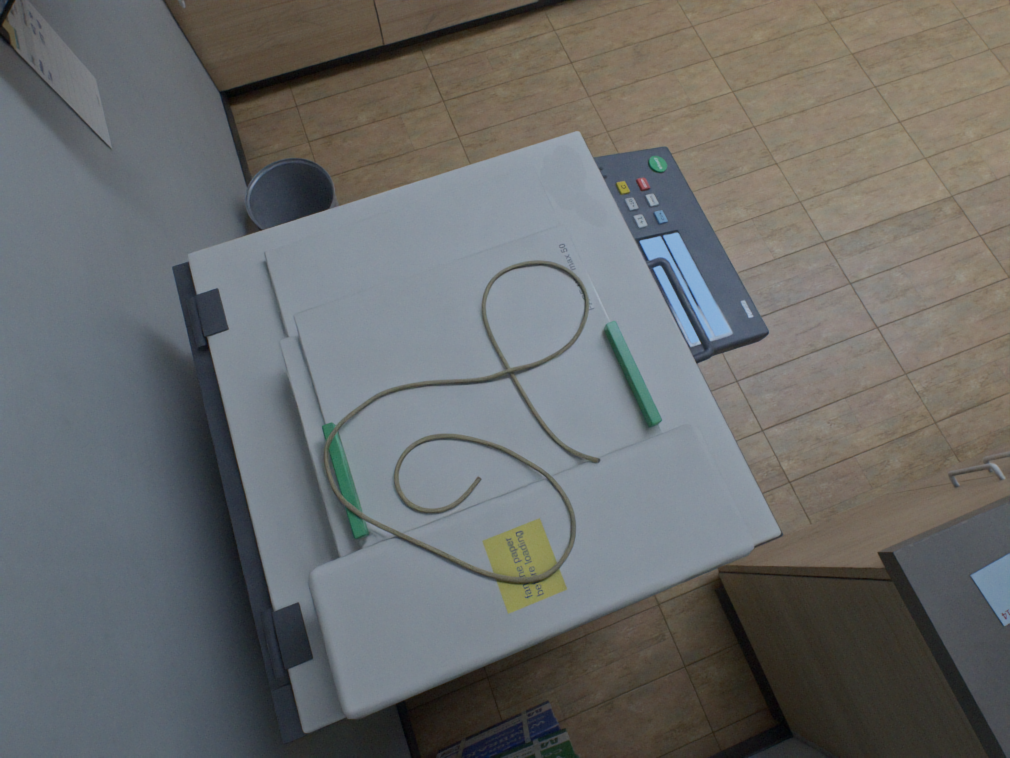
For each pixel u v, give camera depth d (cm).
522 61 227.2
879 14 235.6
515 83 224.0
